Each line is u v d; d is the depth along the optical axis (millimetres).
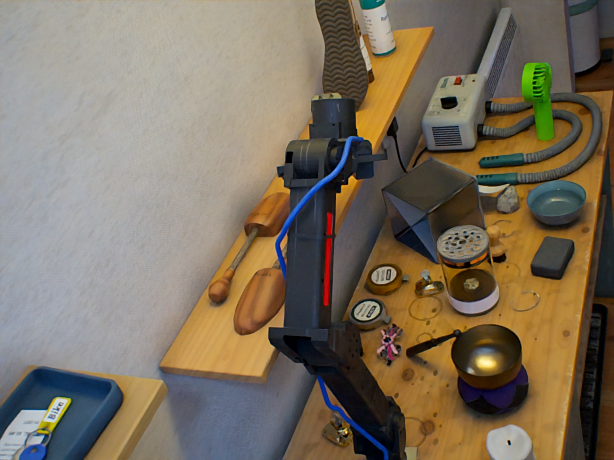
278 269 1172
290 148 1026
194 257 1182
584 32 3367
